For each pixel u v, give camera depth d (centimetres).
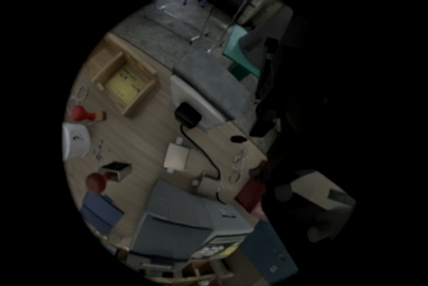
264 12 81.7
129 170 13.9
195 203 17.2
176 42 86.9
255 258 55.8
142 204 16.2
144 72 12.4
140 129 16.0
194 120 11.4
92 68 7.5
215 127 23.2
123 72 12.0
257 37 21.8
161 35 75.2
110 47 8.4
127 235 13.0
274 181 5.1
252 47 26.5
